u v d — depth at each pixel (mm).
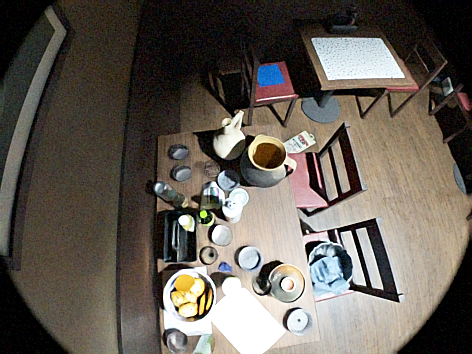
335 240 1286
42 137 466
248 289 957
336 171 1288
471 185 1844
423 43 1571
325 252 1255
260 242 1033
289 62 2408
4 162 342
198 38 2003
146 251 983
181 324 904
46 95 458
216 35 1995
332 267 1135
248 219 1074
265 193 1121
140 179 1021
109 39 836
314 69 1442
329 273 1134
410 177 1921
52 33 479
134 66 1079
